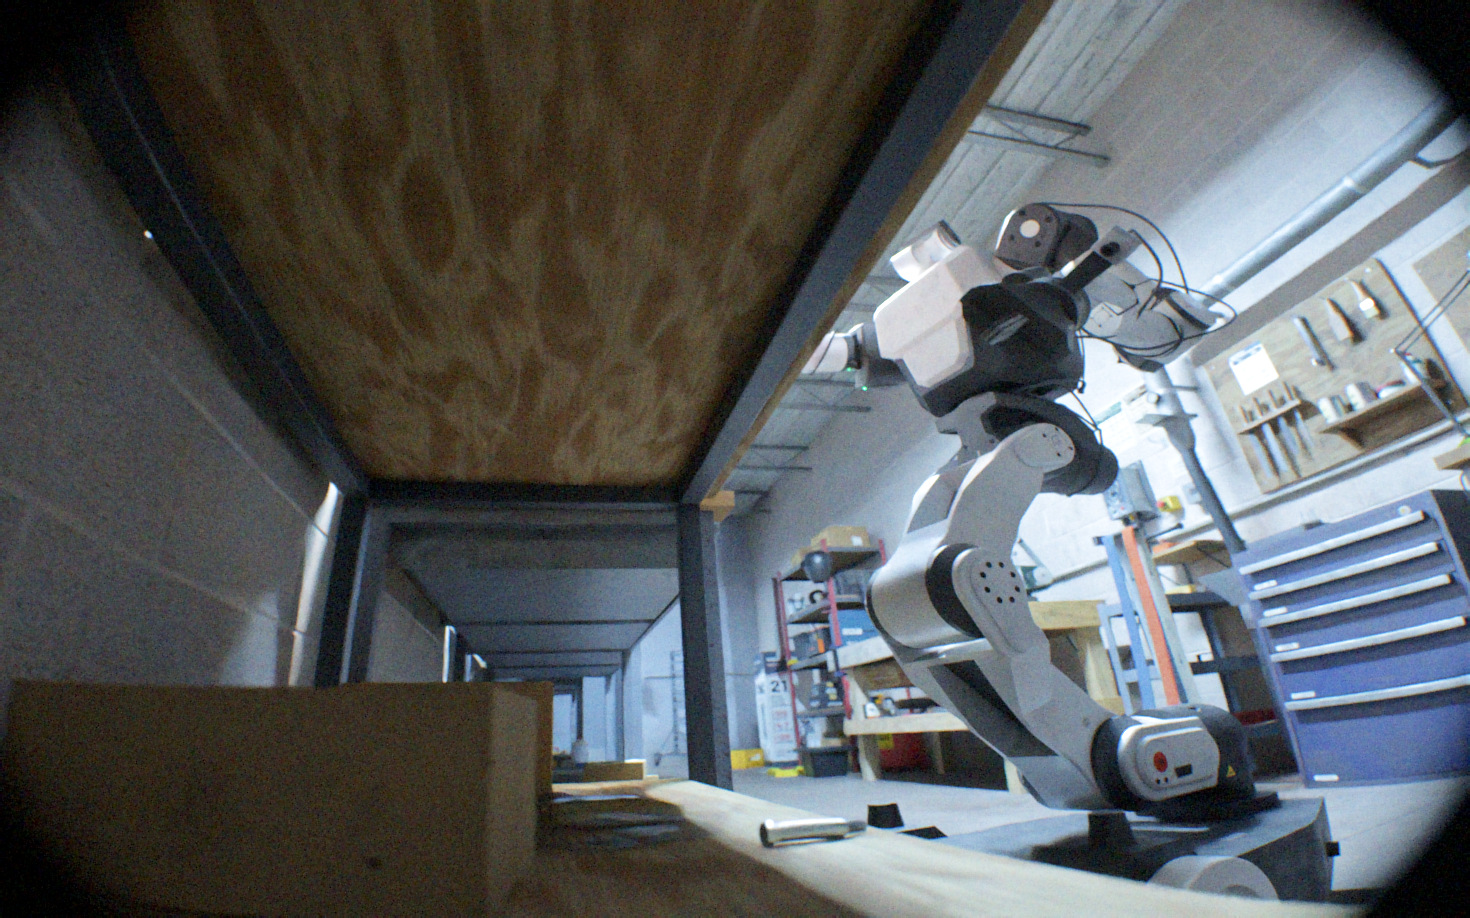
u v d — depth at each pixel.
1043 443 1.062
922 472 5.171
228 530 0.806
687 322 0.772
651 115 0.506
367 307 0.710
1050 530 3.792
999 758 4.073
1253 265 2.389
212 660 0.759
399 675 1.812
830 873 0.301
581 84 0.475
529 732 0.366
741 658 8.885
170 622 0.667
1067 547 3.654
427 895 0.236
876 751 4.068
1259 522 2.580
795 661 6.075
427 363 0.823
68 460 0.503
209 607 0.755
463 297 0.705
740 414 0.919
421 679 2.132
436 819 0.249
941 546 0.914
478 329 0.762
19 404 0.441
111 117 0.412
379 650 1.587
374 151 0.517
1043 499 3.862
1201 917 0.176
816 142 0.539
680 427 1.033
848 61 0.468
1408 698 1.591
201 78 0.433
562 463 1.142
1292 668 1.945
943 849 0.337
